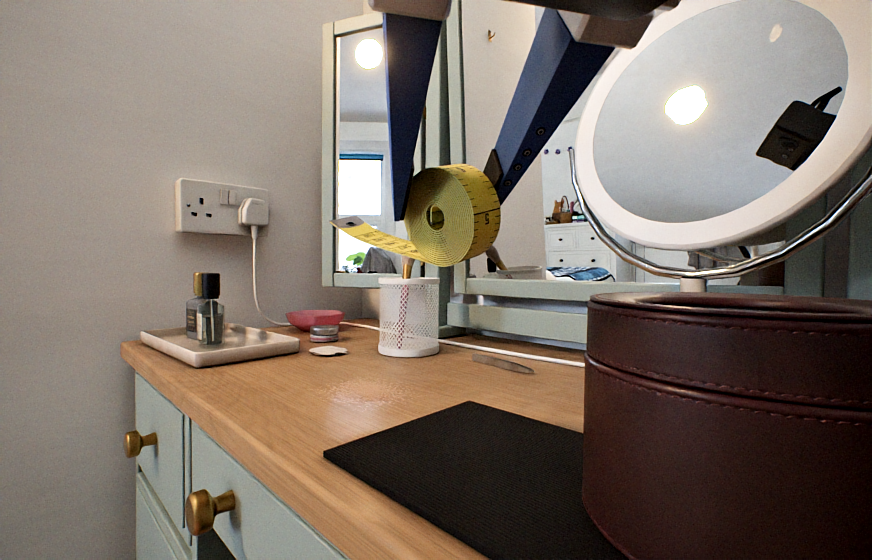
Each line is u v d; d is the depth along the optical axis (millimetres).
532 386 397
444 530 177
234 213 721
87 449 614
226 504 319
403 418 311
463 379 422
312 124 862
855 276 338
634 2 86
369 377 427
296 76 834
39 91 571
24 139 562
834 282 407
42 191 574
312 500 214
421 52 125
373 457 237
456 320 670
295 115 835
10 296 555
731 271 297
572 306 600
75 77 597
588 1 86
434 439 263
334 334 634
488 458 237
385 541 173
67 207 592
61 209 588
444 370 458
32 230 568
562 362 489
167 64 675
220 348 549
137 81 647
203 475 379
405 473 219
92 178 611
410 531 177
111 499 636
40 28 572
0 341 550
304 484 220
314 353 529
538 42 148
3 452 555
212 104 724
